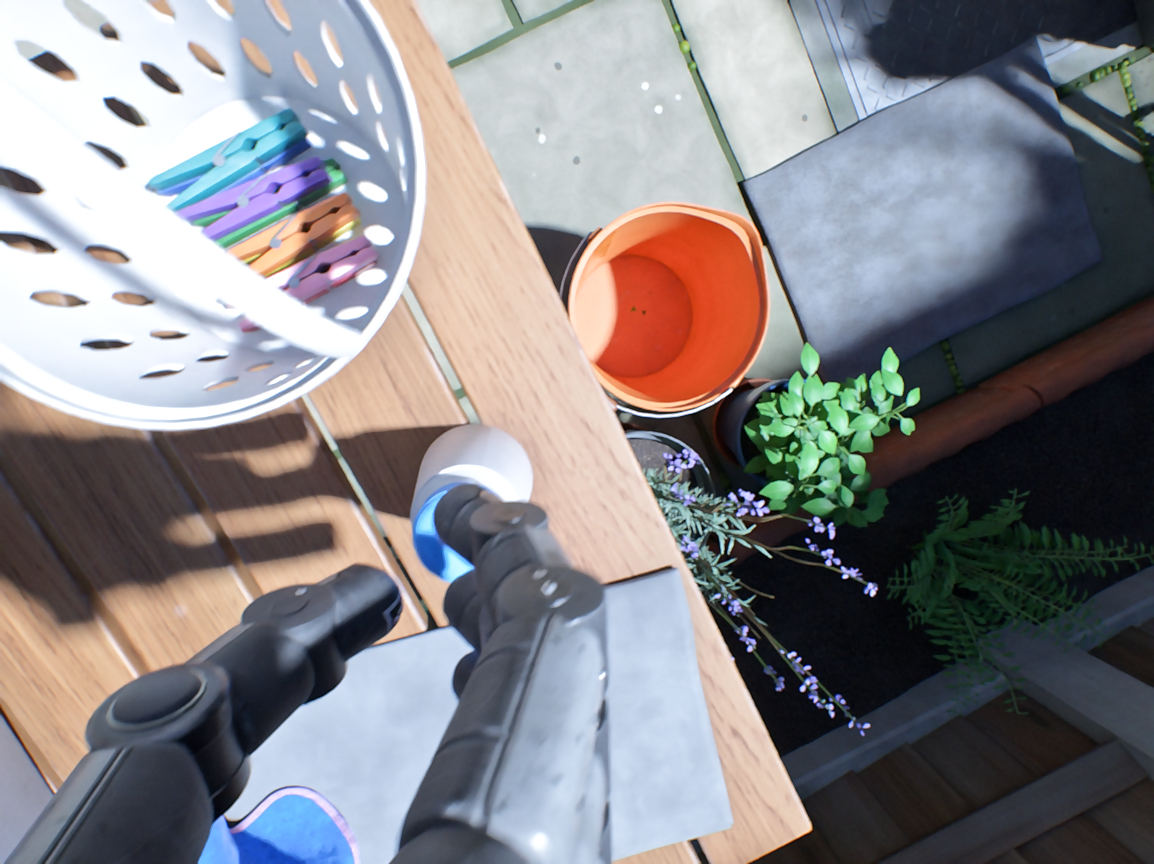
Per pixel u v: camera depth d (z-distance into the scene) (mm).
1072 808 833
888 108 1037
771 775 390
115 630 344
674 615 354
